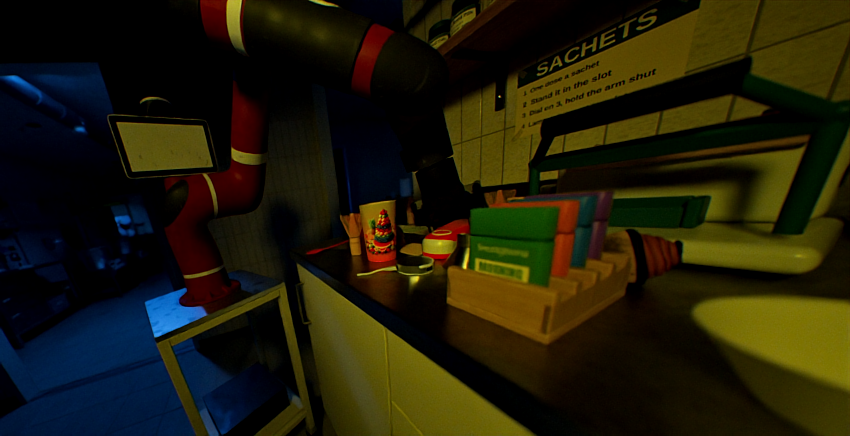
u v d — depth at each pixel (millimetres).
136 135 573
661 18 360
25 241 3276
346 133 4759
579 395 135
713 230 248
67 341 2368
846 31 250
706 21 326
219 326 1845
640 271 216
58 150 3524
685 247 235
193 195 579
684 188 280
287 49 303
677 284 221
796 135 180
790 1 273
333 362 663
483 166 699
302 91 1684
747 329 126
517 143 600
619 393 131
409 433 340
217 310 610
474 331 213
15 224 3181
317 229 1960
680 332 164
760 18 292
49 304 2870
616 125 434
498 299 209
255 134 578
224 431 735
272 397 846
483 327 216
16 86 1695
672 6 348
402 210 3788
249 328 1931
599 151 285
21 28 1135
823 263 208
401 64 272
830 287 177
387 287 348
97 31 1238
